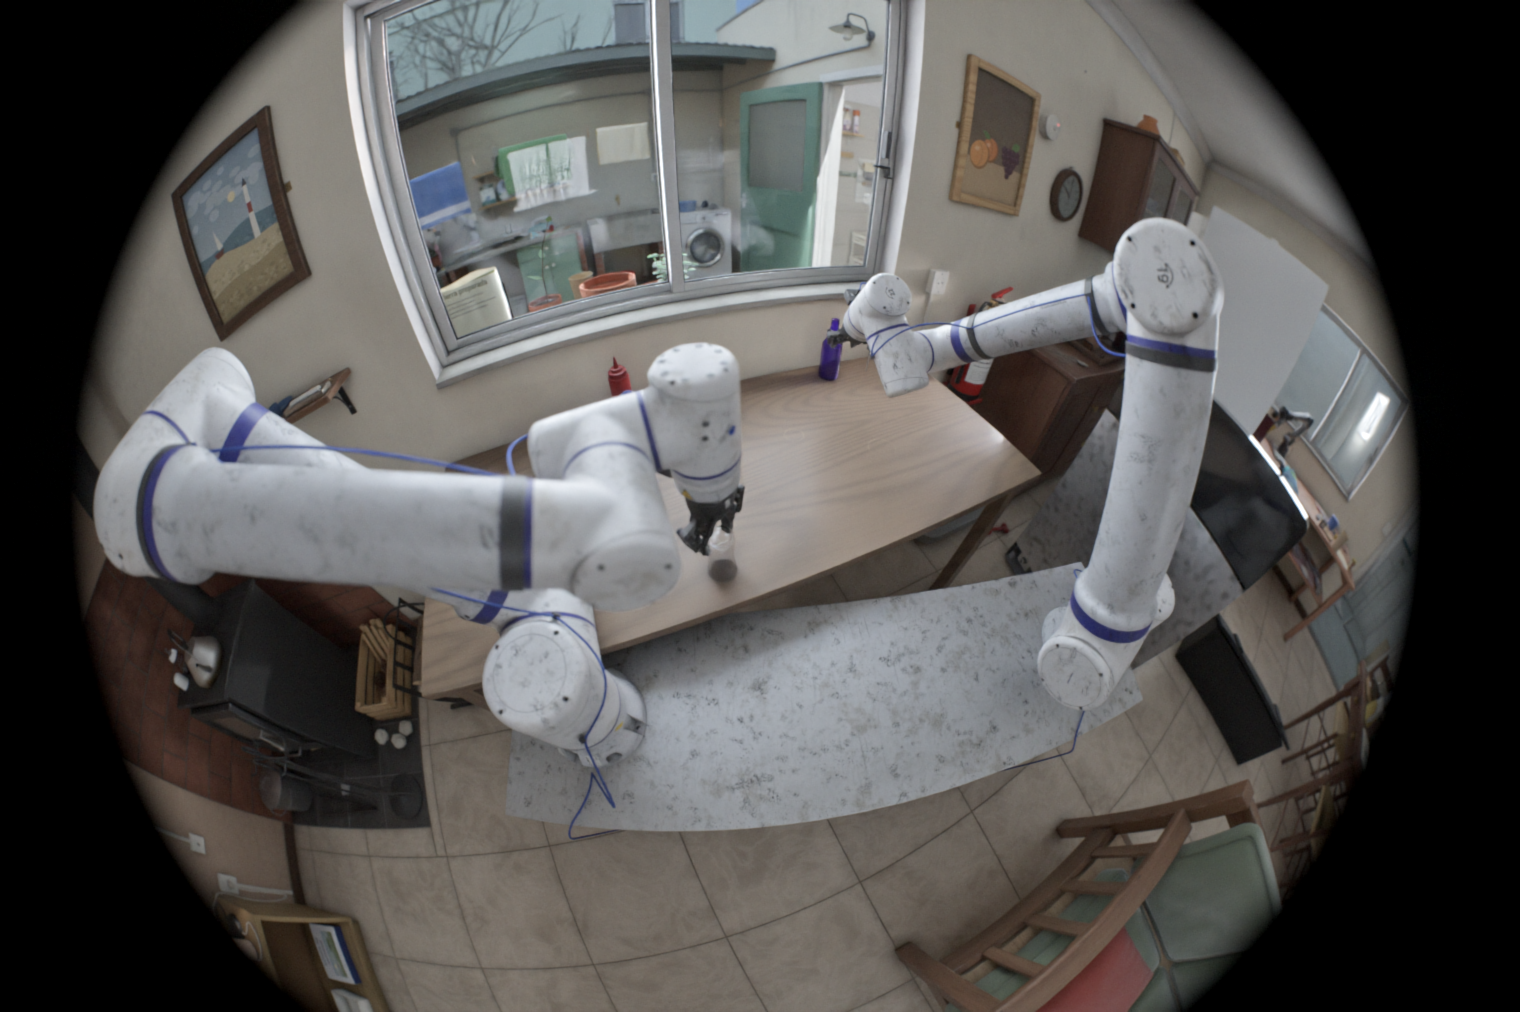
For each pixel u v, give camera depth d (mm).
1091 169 918
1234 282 602
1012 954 387
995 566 1615
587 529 302
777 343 1170
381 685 1125
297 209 328
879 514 846
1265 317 520
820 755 613
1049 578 833
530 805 525
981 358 707
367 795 840
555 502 297
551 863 853
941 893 774
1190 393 255
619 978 597
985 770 560
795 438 1015
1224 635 905
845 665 727
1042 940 398
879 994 545
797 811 546
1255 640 1059
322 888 461
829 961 657
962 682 685
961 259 1145
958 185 895
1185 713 967
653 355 1043
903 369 741
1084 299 432
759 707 676
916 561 1649
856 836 950
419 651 1096
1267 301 482
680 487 528
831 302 1125
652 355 1042
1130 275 259
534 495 291
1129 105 627
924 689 683
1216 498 588
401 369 737
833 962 653
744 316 1061
